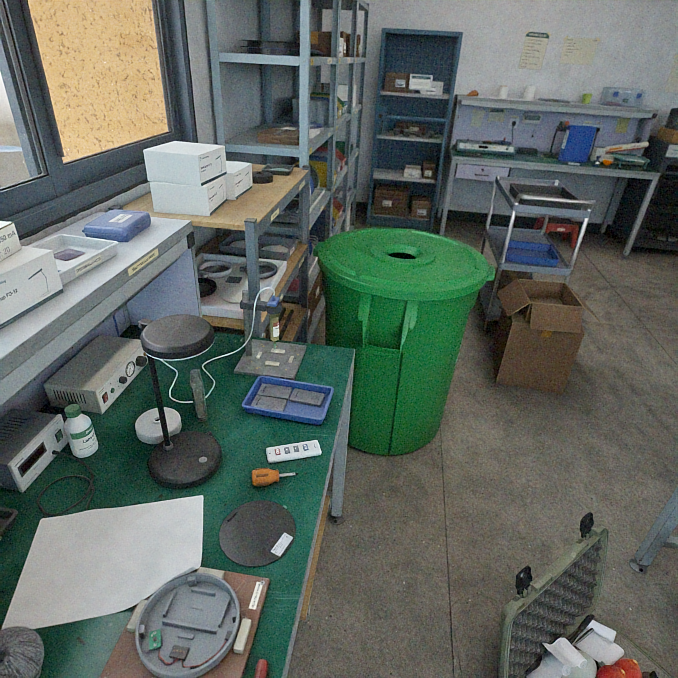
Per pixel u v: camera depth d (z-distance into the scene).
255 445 1.056
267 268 1.835
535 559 1.701
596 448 2.213
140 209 1.394
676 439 2.293
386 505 1.877
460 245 2.028
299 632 1.449
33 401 1.098
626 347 3.030
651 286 3.909
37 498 0.905
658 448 2.232
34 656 0.626
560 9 4.132
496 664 1.396
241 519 0.885
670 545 1.598
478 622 1.500
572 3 4.097
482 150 4.380
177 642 0.687
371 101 4.740
